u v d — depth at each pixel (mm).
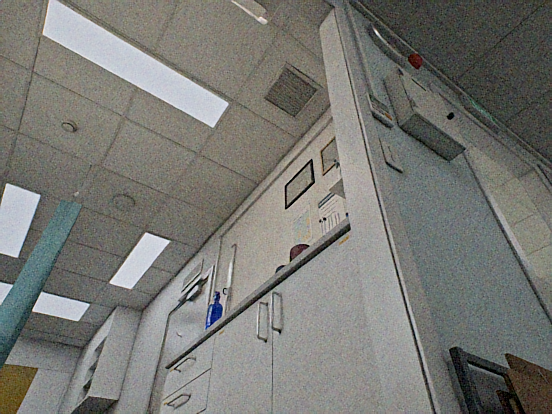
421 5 2298
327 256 1159
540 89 2732
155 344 4053
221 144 3048
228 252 3349
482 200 1527
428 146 1502
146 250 4086
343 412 879
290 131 2958
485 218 1420
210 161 3172
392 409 720
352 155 1172
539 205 2475
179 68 2570
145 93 2714
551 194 2449
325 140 2633
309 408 976
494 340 929
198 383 1572
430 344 742
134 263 4264
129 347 4748
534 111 2856
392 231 912
